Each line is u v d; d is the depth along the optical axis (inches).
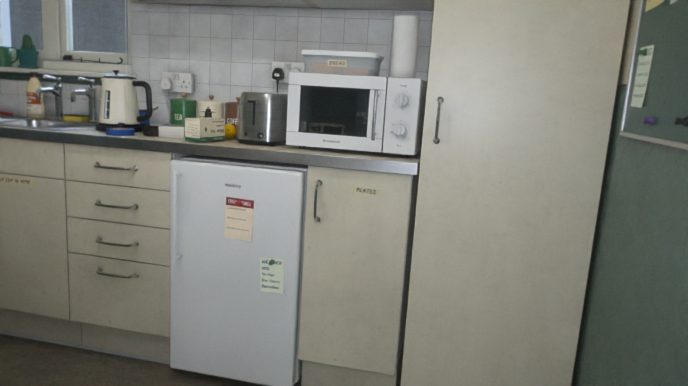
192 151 73.77
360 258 71.94
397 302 71.80
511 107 63.82
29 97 98.71
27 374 79.26
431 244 68.76
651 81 49.61
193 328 78.24
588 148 62.67
